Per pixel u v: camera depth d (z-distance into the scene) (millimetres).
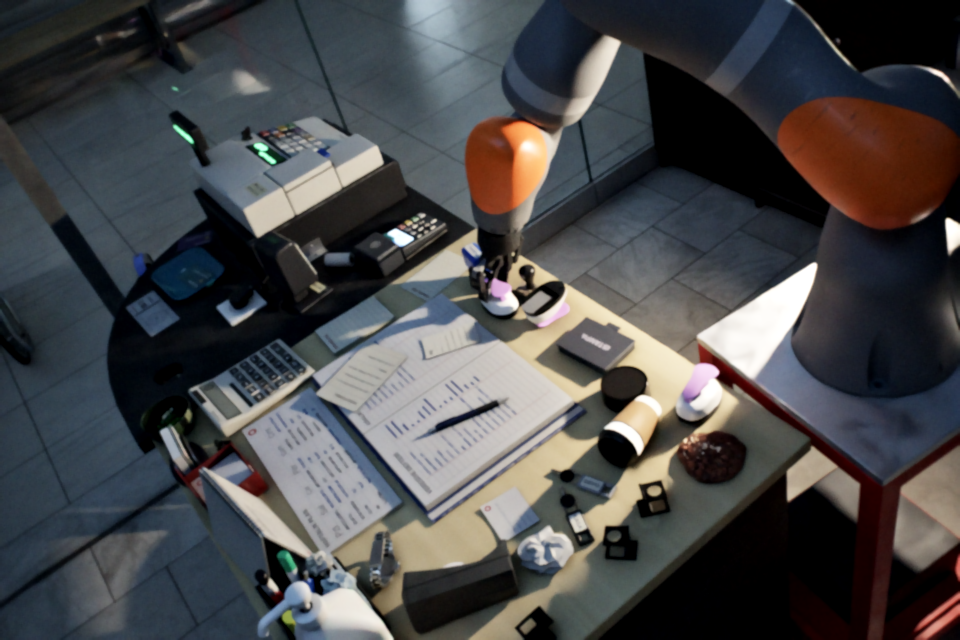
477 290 1566
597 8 1040
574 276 2829
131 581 2334
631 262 2814
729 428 1318
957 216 2335
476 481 1350
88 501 2593
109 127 4588
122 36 5138
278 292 1846
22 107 4983
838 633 1653
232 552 1338
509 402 1437
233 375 1646
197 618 2198
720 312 2557
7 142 1908
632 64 3772
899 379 1250
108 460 2704
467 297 1688
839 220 1223
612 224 2983
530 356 1530
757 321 1437
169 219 3722
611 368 1453
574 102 1227
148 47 5240
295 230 1870
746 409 1336
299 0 5331
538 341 1553
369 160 1912
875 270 1181
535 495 1310
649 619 1262
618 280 2765
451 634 1176
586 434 1373
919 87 1049
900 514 1691
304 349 1688
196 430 1590
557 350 1525
